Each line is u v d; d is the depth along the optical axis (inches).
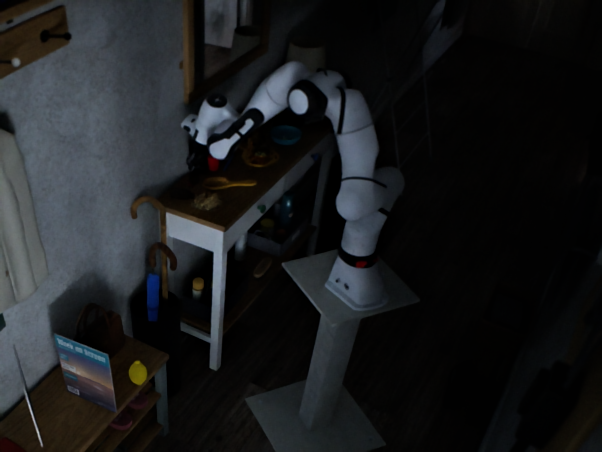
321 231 133.77
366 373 110.44
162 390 94.32
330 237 134.11
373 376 109.92
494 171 151.81
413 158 156.46
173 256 80.14
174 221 93.33
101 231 84.72
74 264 83.01
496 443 84.07
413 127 167.28
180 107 86.68
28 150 66.30
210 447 102.13
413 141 162.19
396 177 68.37
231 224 88.28
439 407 104.84
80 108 69.92
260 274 114.22
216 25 83.53
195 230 92.10
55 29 60.13
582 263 80.04
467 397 105.90
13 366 81.90
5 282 67.03
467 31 212.19
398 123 169.00
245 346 116.01
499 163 154.31
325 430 102.43
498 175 150.57
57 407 84.64
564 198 143.67
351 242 73.25
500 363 110.47
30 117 64.24
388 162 155.42
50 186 71.97
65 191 74.62
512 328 106.45
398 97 177.27
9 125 62.37
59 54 63.26
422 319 118.45
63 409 84.37
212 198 89.11
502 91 182.37
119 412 84.49
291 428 103.04
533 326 110.88
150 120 82.22
